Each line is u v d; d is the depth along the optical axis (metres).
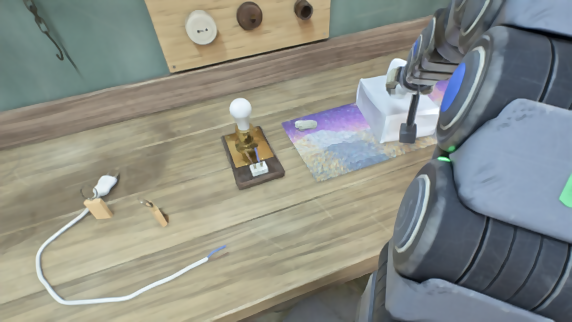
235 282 0.498
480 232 0.109
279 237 0.551
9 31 0.628
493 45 0.110
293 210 0.590
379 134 0.692
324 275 0.500
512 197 0.105
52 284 0.513
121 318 0.469
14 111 0.715
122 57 0.735
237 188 0.635
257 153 0.678
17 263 0.543
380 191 0.610
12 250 0.562
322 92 0.861
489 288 0.113
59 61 0.694
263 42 0.809
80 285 0.509
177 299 0.484
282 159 0.687
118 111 0.798
